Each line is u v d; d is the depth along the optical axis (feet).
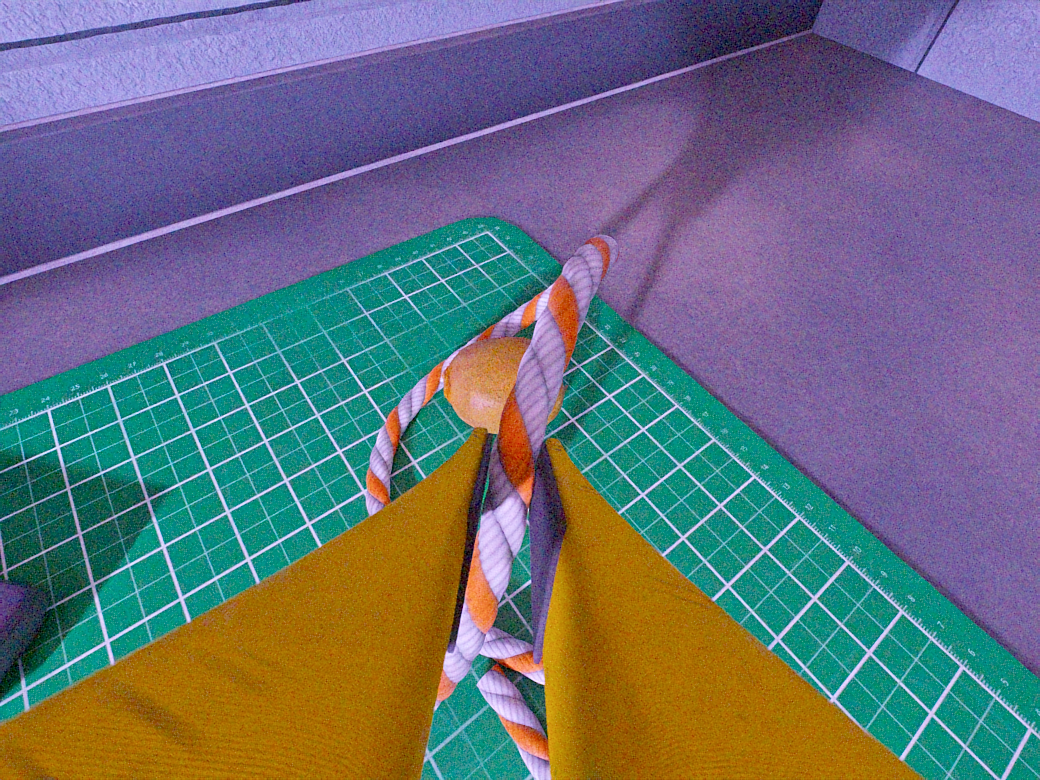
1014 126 1.629
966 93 1.767
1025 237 1.252
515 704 0.565
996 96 1.726
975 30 1.692
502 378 0.712
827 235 1.211
